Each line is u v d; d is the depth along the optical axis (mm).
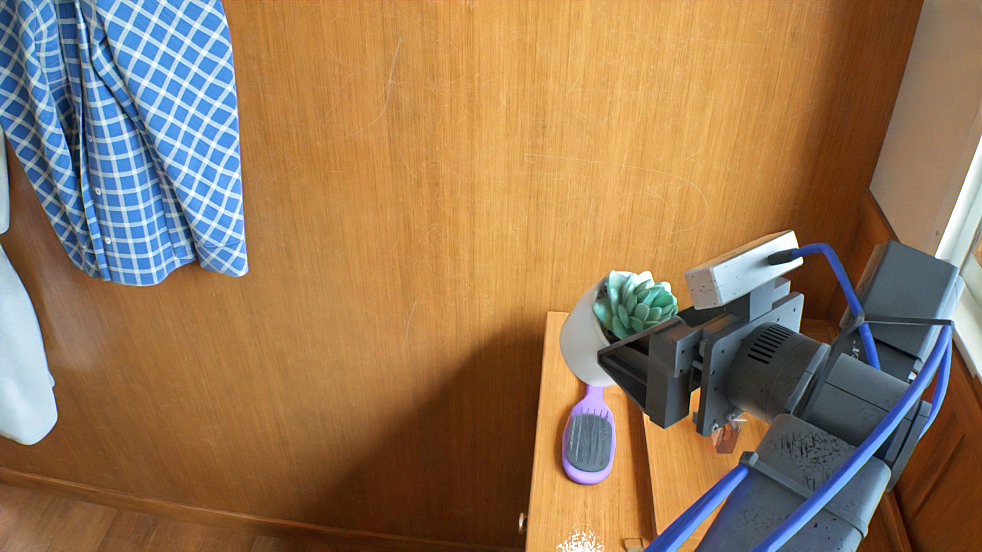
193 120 990
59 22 889
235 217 1088
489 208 1083
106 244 1059
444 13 911
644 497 834
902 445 311
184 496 1663
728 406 470
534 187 1054
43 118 922
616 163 1016
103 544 1644
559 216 1079
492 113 990
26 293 1272
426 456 1451
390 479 1513
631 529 798
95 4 835
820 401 325
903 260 380
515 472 1453
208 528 1711
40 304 1319
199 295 1252
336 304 1229
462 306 1203
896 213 898
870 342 375
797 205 1023
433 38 933
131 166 995
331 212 1116
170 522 1713
